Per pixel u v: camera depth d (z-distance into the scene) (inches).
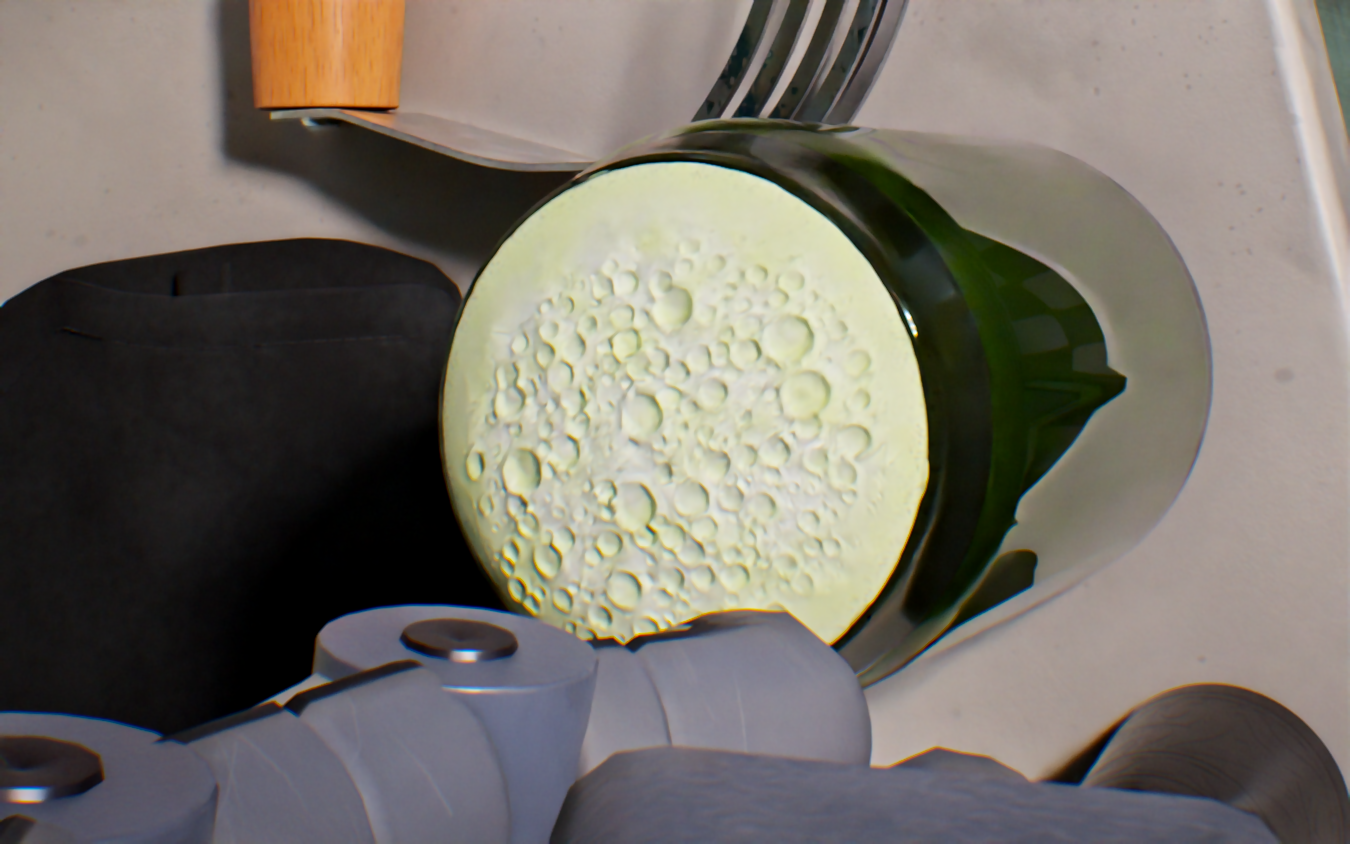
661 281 11.72
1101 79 16.51
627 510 11.58
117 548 18.45
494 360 12.02
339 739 4.88
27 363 19.06
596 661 5.53
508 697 5.25
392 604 17.67
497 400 11.98
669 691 5.65
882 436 11.32
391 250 18.52
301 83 17.73
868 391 11.35
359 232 18.73
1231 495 15.94
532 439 11.83
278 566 17.89
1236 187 16.09
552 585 11.78
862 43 16.51
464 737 5.13
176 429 18.33
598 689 5.54
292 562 17.87
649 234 11.82
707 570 11.44
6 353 19.11
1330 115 16.46
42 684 18.48
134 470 18.40
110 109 19.76
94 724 4.65
